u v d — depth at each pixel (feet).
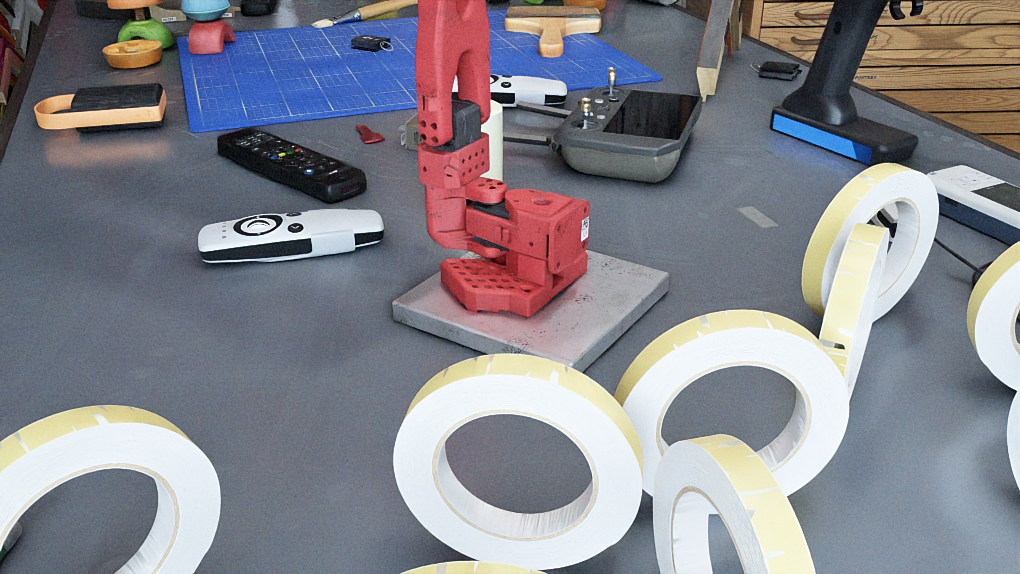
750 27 8.268
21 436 1.270
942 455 1.831
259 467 1.811
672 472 1.369
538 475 1.786
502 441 1.877
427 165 2.237
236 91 3.894
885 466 1.803
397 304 2.253
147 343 2.205
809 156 3.240
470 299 2.204
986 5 8.231
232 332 2.246
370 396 2.014
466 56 2.177
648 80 4.012
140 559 1.473
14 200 2.945
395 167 3.171
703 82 3.731
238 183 3.056
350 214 2.640
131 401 2.003
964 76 8.542
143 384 2.058
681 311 2.321
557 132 3.071
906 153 3.174
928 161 3.193
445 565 1.063
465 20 2.107
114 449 1.326
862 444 1.862
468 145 2.236
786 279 2.463
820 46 3.239
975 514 1.686
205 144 3.377
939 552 1.605
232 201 2.929
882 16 8.250
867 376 2.070
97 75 4.150
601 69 4.149
